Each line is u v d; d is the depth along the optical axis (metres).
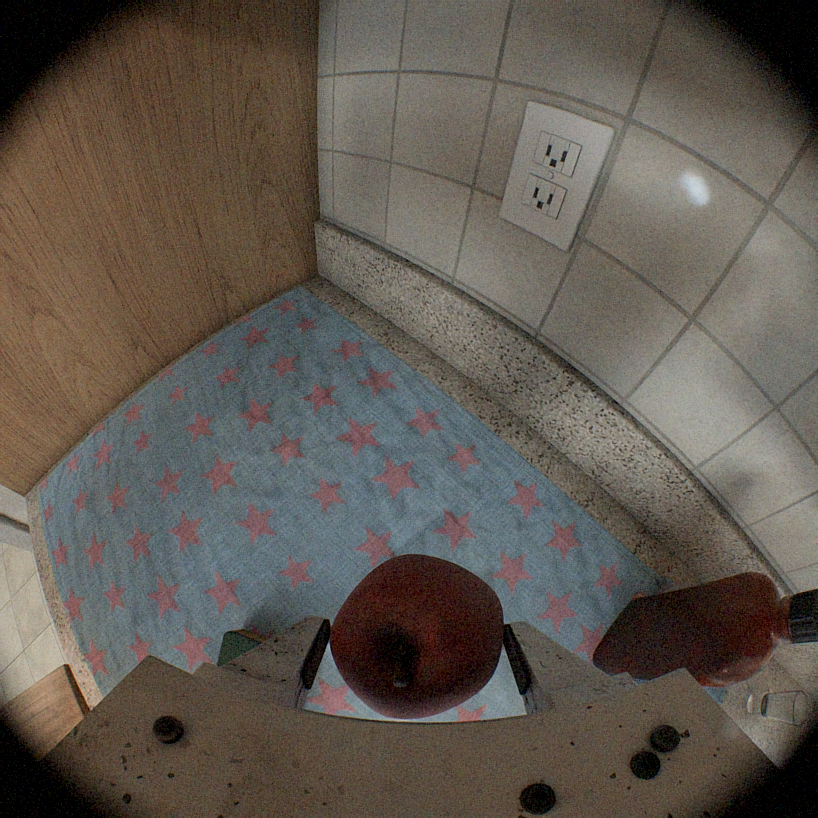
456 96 0.175
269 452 0.313
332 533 0.277
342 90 0.225
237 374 0.362
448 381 0.387
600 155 0.142
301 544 0.267
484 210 0.246
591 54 0.091
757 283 0.113
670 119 0.093
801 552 0.139
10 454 0.181
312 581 0.250
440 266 0.327
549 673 0.069
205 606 0.218
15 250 0.109
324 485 0.301
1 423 0.160
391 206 0.313
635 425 0.256
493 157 0.202
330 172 0.332
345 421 0.342
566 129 0.144
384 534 0.282
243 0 0.096
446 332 0.369
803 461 0.125
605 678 0.059
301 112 0.254
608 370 0.257
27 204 0.097
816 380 0.099
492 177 0.217
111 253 0.207
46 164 0.091
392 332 0.424
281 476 0.301
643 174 0.133
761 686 0.156
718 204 0.106
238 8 0.101
